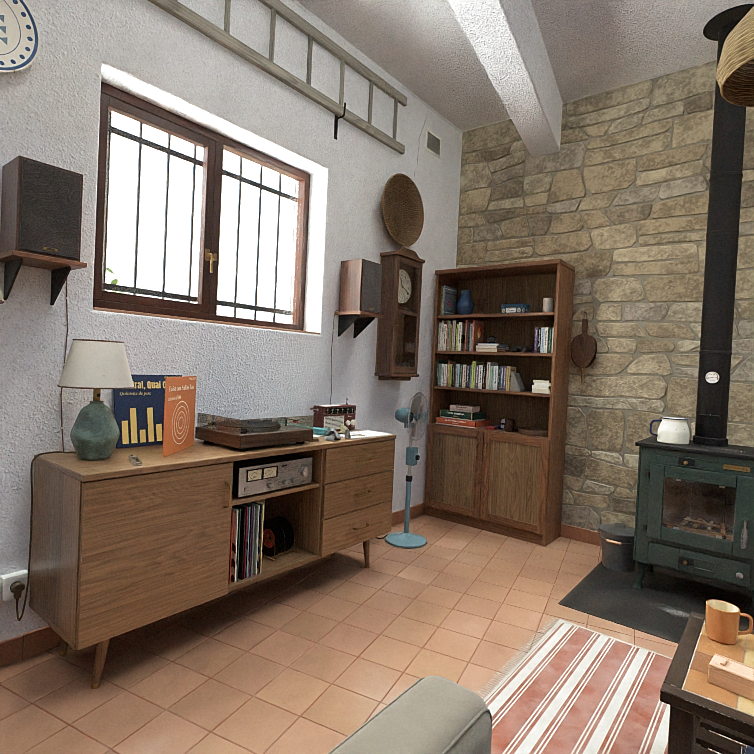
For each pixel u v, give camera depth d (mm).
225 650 2042
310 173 3139
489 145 4096
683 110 3247
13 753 1472
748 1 2657
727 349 2780
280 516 2550
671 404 3261
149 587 1827
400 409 3415
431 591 2673
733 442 3054
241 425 2300
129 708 1682
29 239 1708
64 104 1948
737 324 3063
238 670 1916
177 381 2070
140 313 2217
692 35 2939
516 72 2775
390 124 3509
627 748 1603
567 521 3662
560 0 2713
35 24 1839
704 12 2751
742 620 2505
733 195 2762
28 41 1830
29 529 1926
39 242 1731
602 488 3515
